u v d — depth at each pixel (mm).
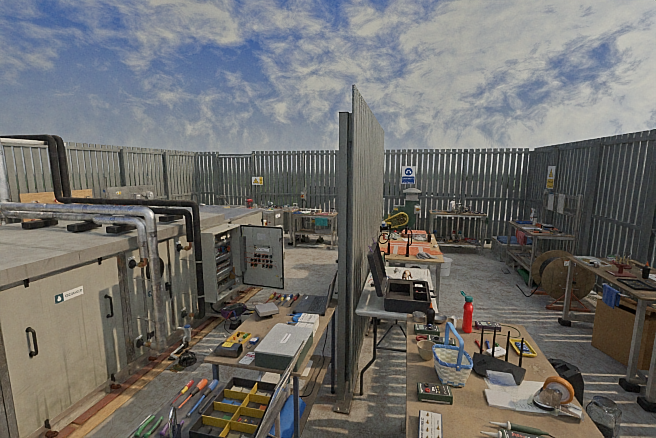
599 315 3310
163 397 2630
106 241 2564
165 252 3197
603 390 2718
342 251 2387
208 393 1516
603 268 3320
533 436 1179
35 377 2096
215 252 3680
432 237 4791
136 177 6941
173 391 2701
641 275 3105
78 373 2376
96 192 6058
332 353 2622
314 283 5226
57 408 2239
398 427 2329
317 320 2112
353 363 2622
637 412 2474
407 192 7010
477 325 2015
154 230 2692
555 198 5925
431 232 7060
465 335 1949
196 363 3080
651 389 2476
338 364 2532
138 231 2697
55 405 2226
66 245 2409
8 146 4696
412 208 7104
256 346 1902
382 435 2259
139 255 2743
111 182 6358
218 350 1796
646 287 2754
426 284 2744
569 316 3840
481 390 1467
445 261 5508
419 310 2397
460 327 2047
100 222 2775
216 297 3755
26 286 2018
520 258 5555
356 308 2518
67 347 2291
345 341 2506
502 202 7303
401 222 6947
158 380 2840
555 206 5842
